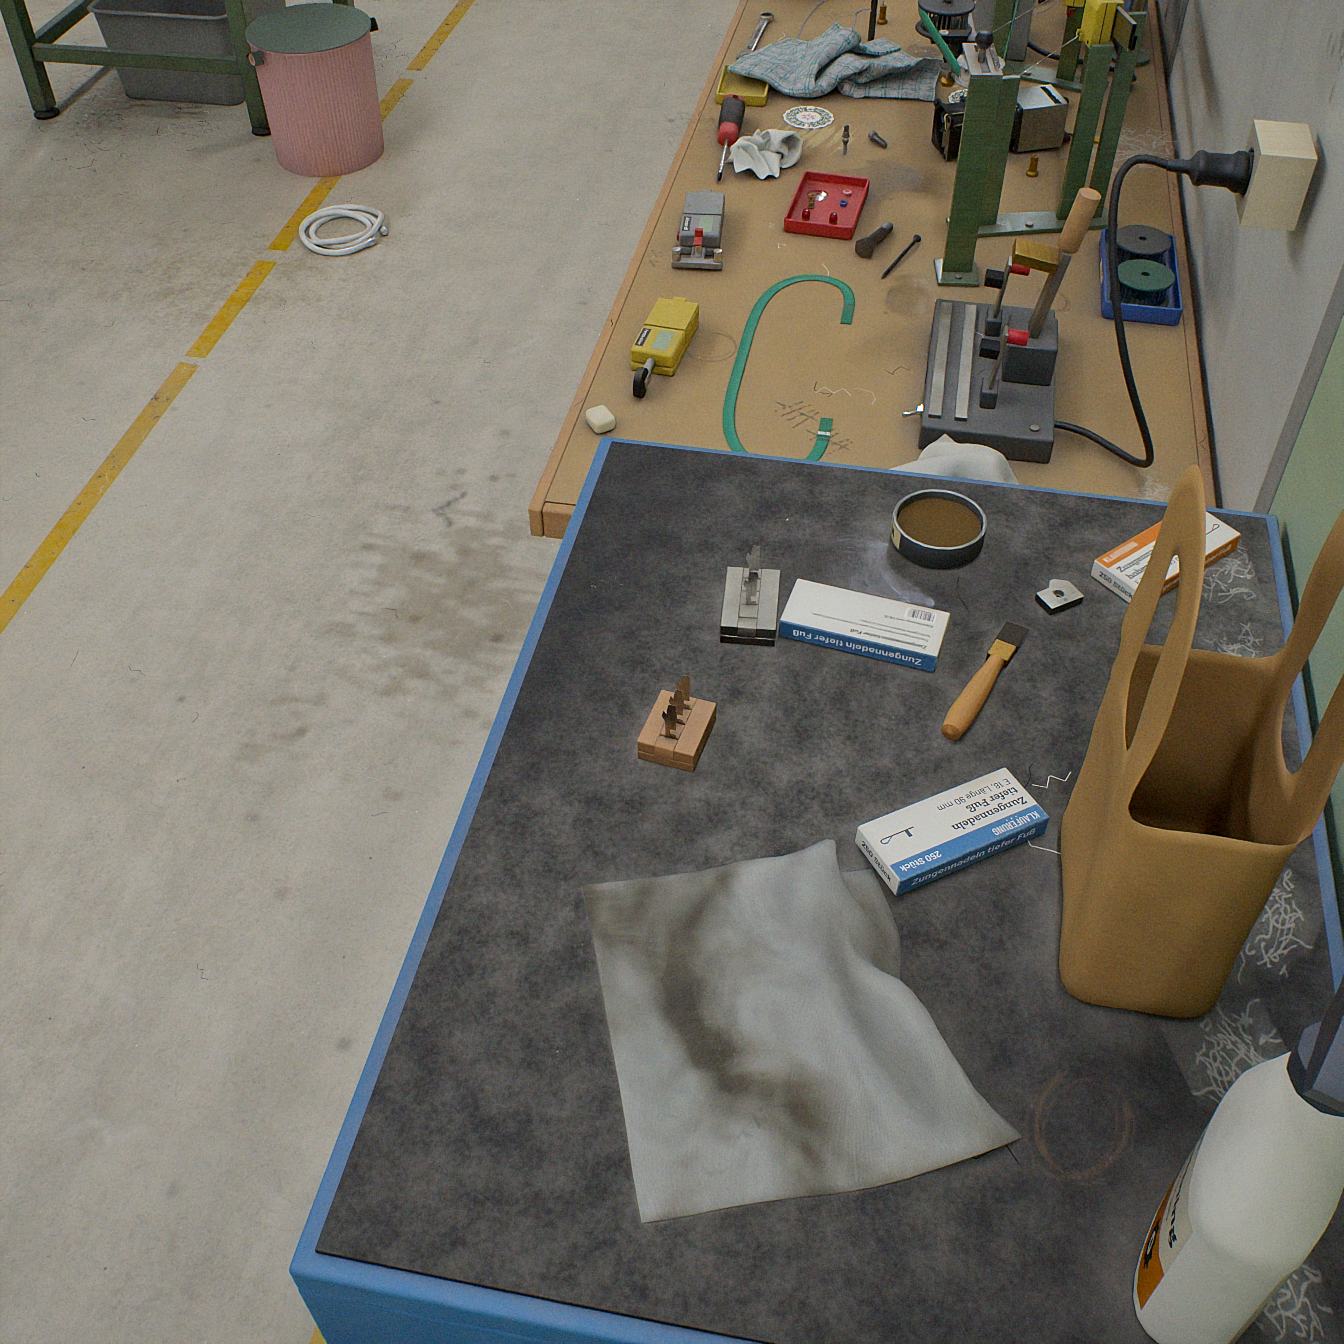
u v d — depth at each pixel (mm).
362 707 2366
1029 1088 783
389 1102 780
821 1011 814
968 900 871
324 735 2324
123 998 1983
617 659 1016
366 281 3305
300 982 2000
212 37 3811
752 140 1828
